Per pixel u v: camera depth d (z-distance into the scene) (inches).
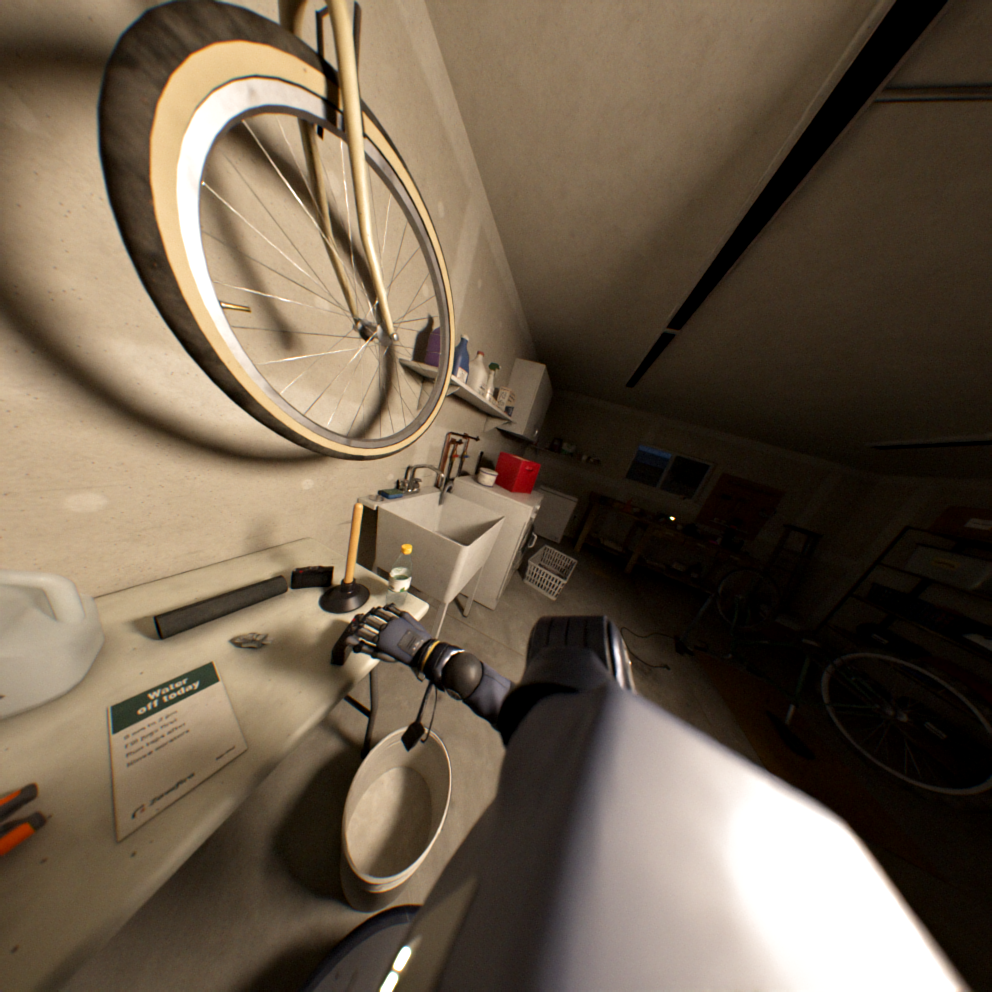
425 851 21.61
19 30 10.58
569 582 101.69
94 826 10.08
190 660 16.65
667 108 25.72
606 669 7.38
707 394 89.99
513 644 60.71
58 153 12.21
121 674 14.82
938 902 36.23
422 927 4.79
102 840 9.86
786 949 2.59
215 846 23.40
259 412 14.87
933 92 19.59
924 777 59.08
